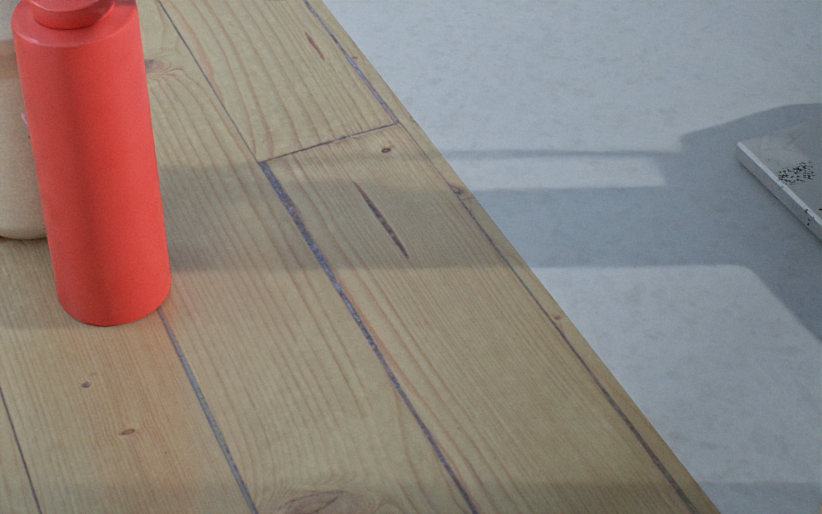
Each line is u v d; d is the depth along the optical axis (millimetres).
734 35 966
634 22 984
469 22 997
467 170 880
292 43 990
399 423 734
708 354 757
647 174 866
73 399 760
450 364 762
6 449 737
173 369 771
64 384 768
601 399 737
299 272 821
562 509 688
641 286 797
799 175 839
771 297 785
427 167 883
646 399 737
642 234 828
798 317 772
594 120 908
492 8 1008
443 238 835
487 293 799
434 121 917
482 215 847
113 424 745
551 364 757
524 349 766
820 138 863
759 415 724
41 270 835
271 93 949
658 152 881
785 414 724
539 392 744
